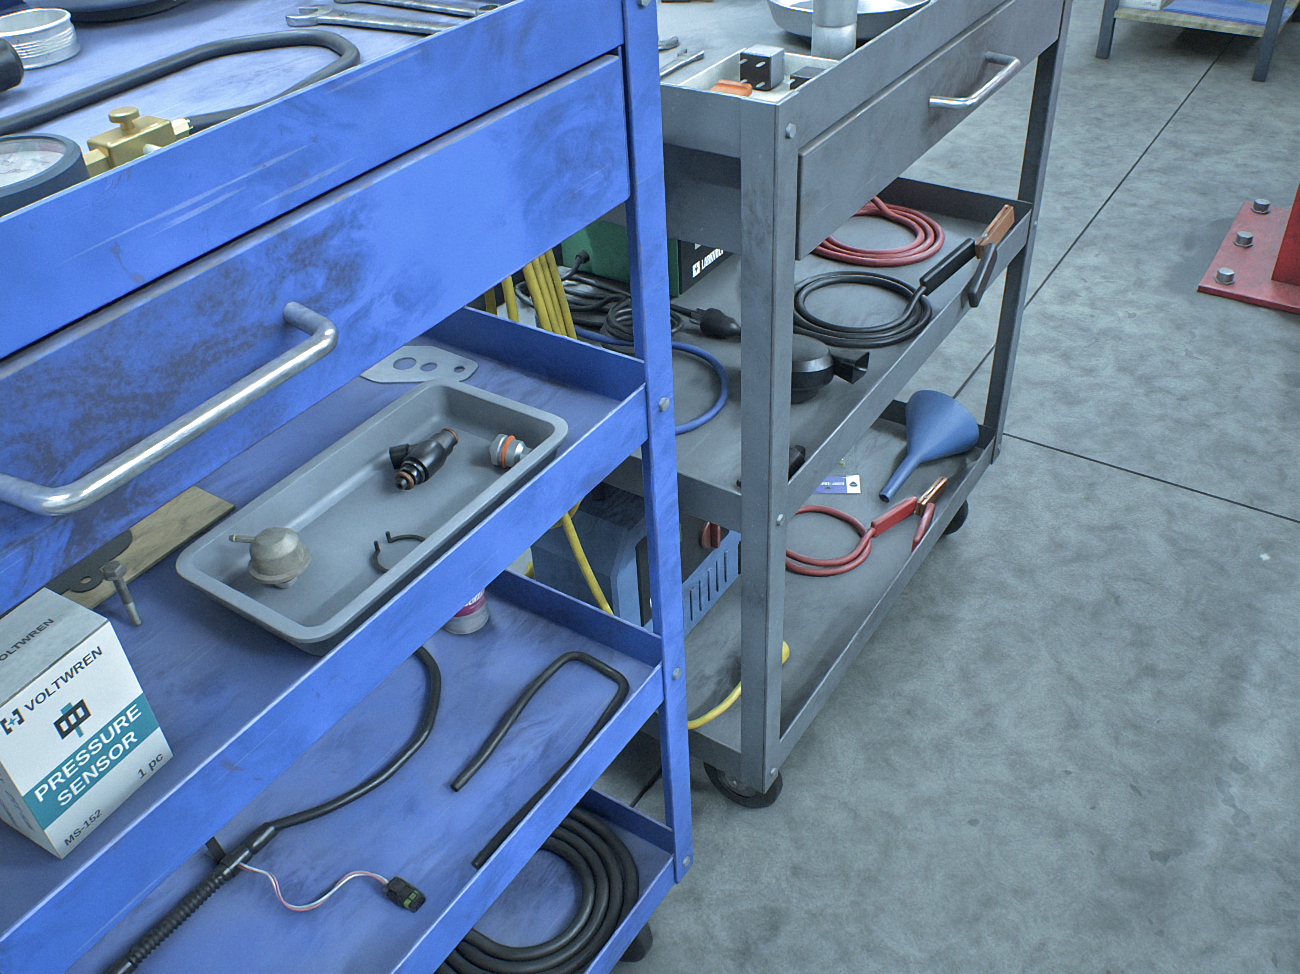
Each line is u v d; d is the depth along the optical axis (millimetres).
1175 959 1155
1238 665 1467
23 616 529
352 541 712
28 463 404
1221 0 3310
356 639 594
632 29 626
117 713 545
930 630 1550
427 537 711
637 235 699
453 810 876
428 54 509
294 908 805
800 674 1328
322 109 469
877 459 1648
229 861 831
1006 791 1335
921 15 917
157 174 415
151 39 685
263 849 855
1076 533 1691
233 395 429
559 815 859
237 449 484
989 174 2743
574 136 613
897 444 1674
